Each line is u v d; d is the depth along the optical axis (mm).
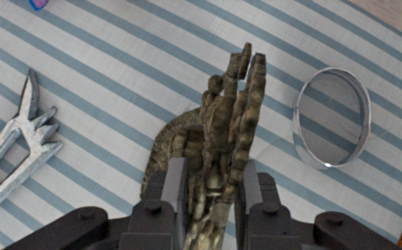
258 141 295
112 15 317
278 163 292
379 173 293
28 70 303
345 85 300
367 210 285
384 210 286
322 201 286
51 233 108
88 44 310
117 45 311
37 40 309
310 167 292
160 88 303
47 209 276
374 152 297
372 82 312
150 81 304
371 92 309
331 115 303
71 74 303
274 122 300
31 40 309
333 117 303
